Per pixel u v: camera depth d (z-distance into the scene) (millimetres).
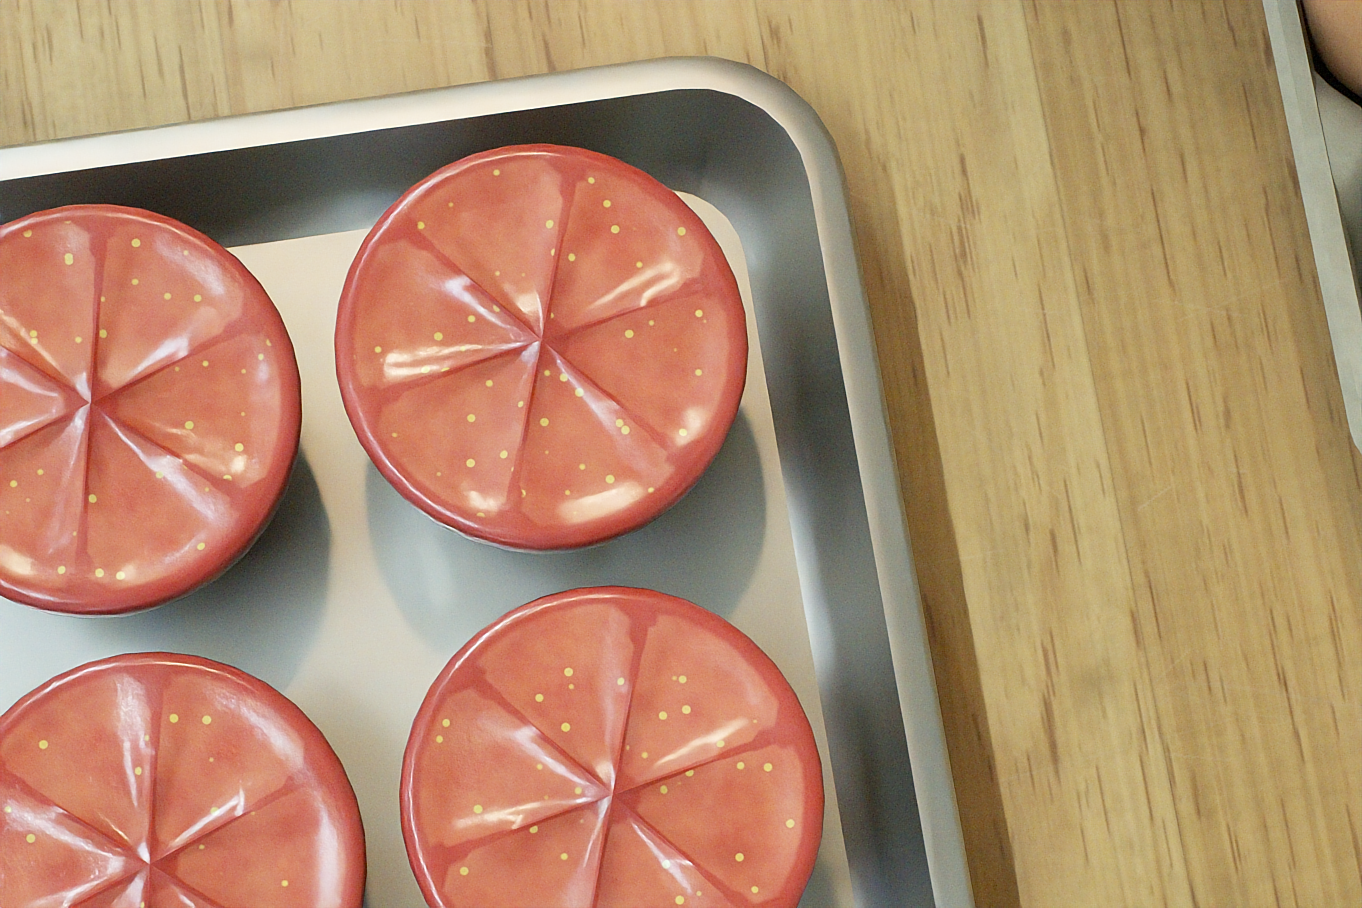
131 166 480
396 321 465
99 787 450
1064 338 498
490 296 464
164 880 447
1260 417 497
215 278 465
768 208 495
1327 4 468
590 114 486
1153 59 507
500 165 469
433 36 504
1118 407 496
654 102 486
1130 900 481
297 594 484
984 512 492
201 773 451
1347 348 463
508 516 458
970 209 501
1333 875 483
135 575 456
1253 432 496
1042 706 486
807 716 483
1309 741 487
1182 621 490
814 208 482
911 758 466
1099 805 484
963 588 490
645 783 451
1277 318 500
